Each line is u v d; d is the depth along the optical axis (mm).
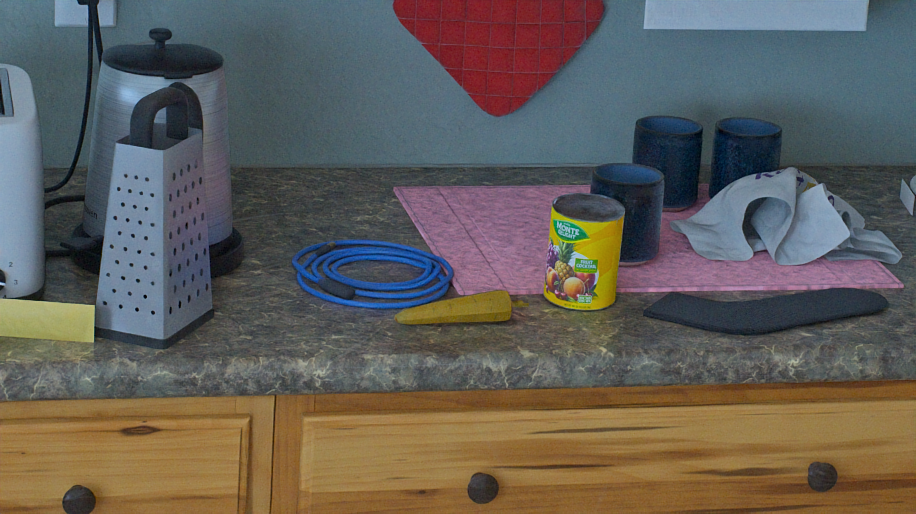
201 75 2755
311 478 2634
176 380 2566
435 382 2630
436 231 2991
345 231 2980
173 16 3114
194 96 2699
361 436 2633
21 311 2586
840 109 3349
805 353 2723
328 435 2625
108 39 3104
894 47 3342
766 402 2742
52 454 2563
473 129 3242
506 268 2886
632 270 2909
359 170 3205
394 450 2646
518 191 3155
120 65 2746
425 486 2665
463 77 3196
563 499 2705
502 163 3263
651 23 3133
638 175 2954
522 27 3183
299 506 2648
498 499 2688
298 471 2650
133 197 2574
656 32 3261
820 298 2854
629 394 2712
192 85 2749
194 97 2698
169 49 2796
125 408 2589
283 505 2657
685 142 3086
